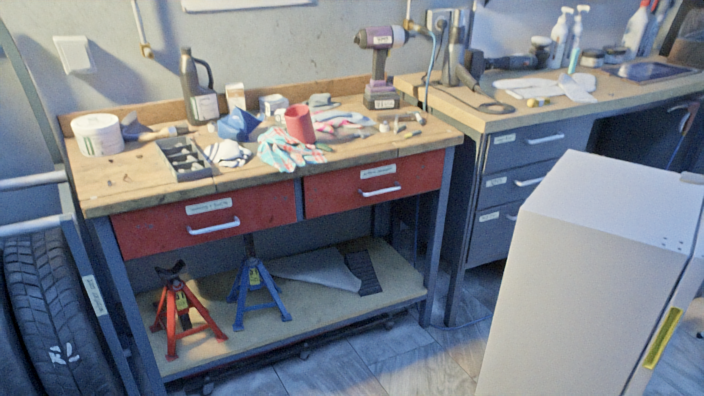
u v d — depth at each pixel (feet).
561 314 4.709
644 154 8.939
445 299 8.083
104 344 6.177
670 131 8.427
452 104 5.951
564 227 4.248
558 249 4.381
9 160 5.406
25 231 4.325
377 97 6.151
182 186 4.623
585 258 4.299
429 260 6.801
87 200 4.402
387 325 7.368
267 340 6.249
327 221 7.722
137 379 6.425
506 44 7.261
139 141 5.311
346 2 6.038
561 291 4.582
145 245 4.818
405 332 7.468
